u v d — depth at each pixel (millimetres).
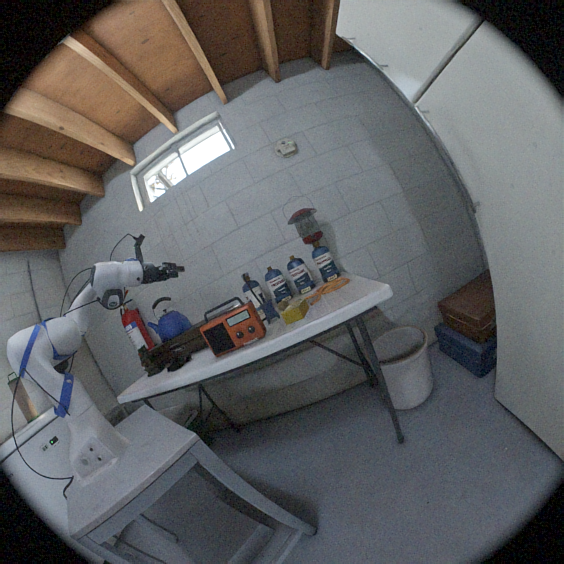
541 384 229
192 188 1116
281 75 950
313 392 1270
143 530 374
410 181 1037
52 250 1169
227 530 332
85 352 1302
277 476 767
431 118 349
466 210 1028
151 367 783
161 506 603
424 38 134
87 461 199
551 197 130
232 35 532
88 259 1229
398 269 1126
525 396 299
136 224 1166
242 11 348
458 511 209
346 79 928
